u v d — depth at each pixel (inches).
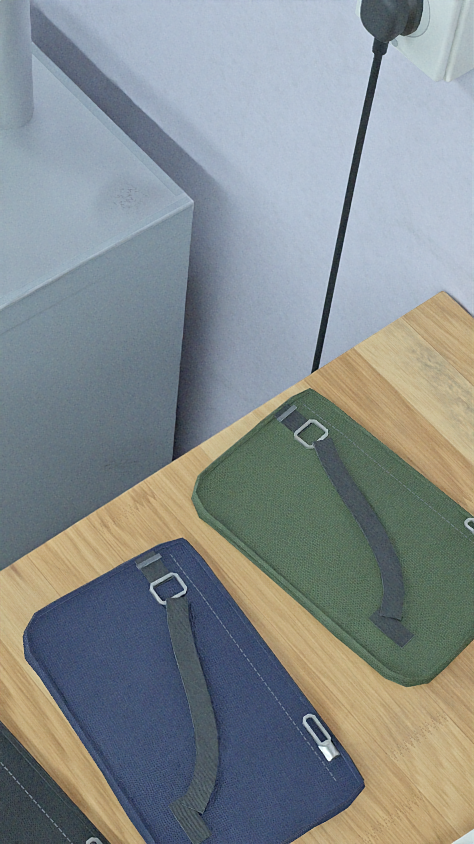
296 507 42.86
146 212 52.09
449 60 41.00
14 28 50.14
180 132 56.81
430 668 40.49
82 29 58.82
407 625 41.21
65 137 53.71
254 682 39.80
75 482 61.28
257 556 41.85
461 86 42.85
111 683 39.55
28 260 50.53
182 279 55.65
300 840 38.01
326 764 38.77
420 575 41.93
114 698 39.25
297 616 41.42
